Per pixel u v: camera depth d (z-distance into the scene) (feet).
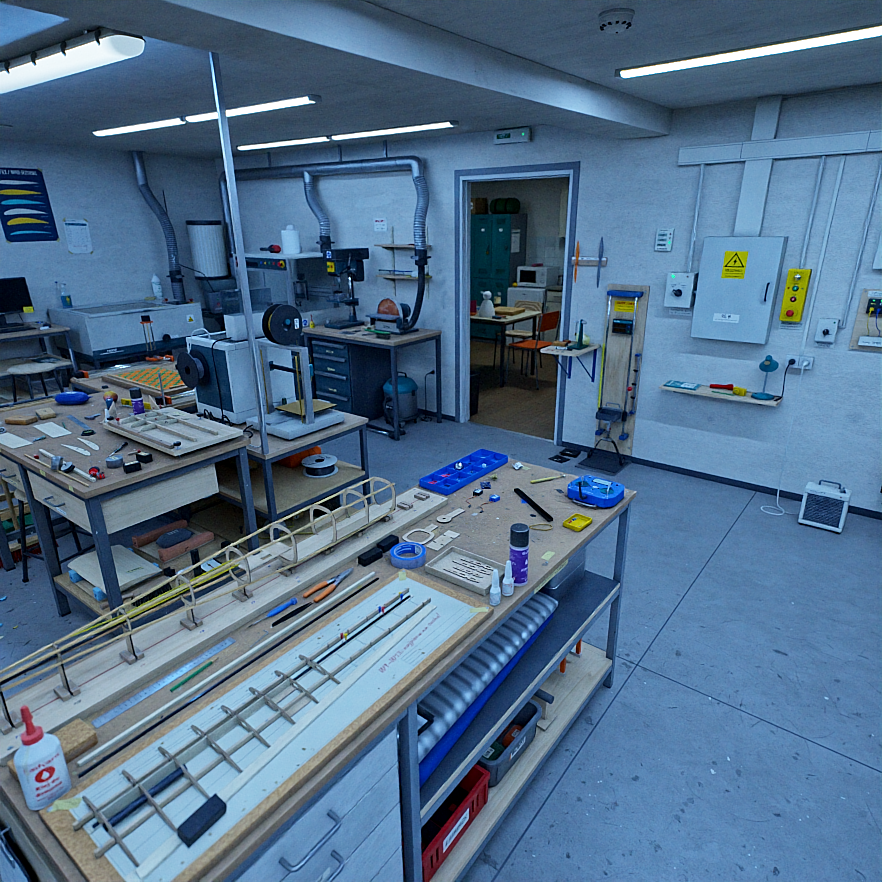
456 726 5.197
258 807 3.326
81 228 19.091
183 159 21.115
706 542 11.578
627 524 7.228
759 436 13.309
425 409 19.138
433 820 5.815
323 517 5.488
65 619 9.609
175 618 4.861
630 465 15.139
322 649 4.449
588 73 9.189
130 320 18.288
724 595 9.983
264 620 4.932
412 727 4.299
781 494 13.365
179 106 11.638
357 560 5.767
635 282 13.994
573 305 15.082
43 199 18.177
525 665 6.106
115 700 4.147
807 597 9.928
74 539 11.259
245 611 4.929
